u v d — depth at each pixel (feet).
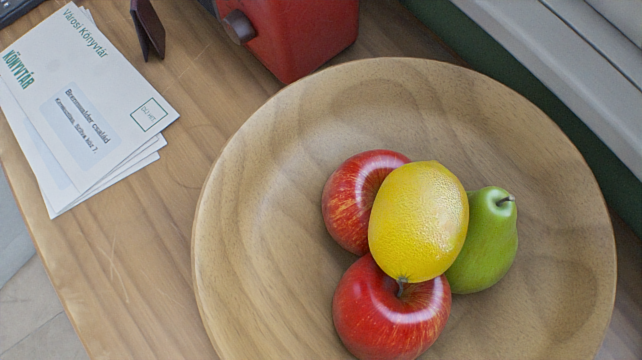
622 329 1.194
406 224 0.908
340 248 1.290
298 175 1.284
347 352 1.136
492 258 1.052
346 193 1.100
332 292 1.242
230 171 1.163
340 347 1.142
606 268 1.021
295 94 1.230
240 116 1.492
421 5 1.575
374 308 0.982
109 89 1.531
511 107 1.220
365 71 1.261
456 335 1.166
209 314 0.996
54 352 4.020
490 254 1.044
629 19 1.129
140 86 1.531
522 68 1.351
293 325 1.138
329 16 1.349
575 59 1.141
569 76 1.124
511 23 1.193
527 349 1.066
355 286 1.019
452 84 1.261
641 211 1.234
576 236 1.119
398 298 1.049
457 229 0.925
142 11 1.421
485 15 1.241
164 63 1.587
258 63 1.575
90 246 1.326
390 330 0.973
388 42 1.602
